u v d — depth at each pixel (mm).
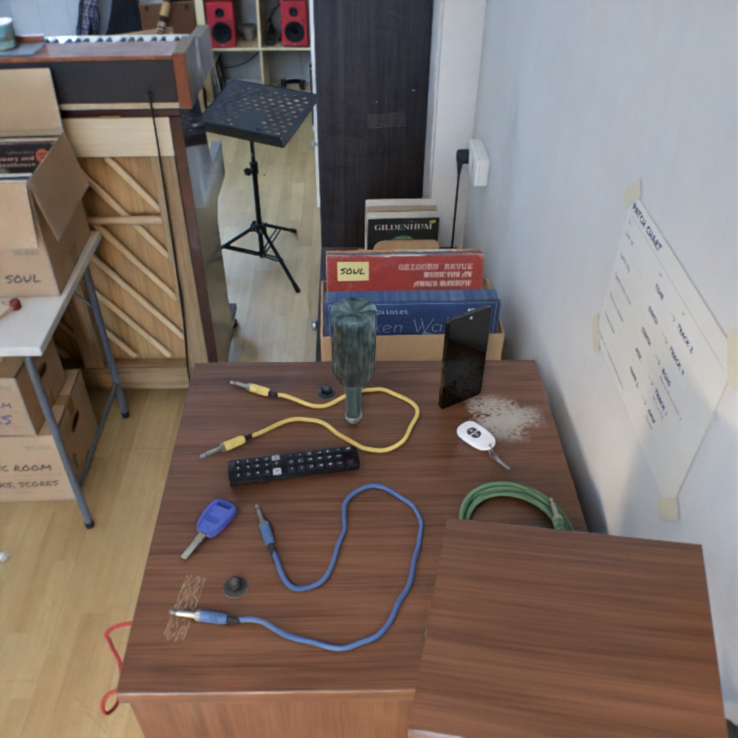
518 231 1425
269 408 1092
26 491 2321
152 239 2344
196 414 1080
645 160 804
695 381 690
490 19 1669
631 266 847
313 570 874
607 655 449
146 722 805
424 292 1345
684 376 713
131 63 1934
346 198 2256
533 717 424
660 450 771
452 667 453
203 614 813
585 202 1015
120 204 2281
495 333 1377
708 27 653
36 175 1797
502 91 1552
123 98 1993
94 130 2070
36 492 2326
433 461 1012
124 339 2618
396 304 1330
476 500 945
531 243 1324
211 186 2508
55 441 2030
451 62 1808
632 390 848
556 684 438
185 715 795
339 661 785
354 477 988
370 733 832
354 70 2008
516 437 1049
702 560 495
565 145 1105
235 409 1089
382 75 2019
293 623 820
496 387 1132
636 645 452
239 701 767
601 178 948
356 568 877
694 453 693
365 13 1914
